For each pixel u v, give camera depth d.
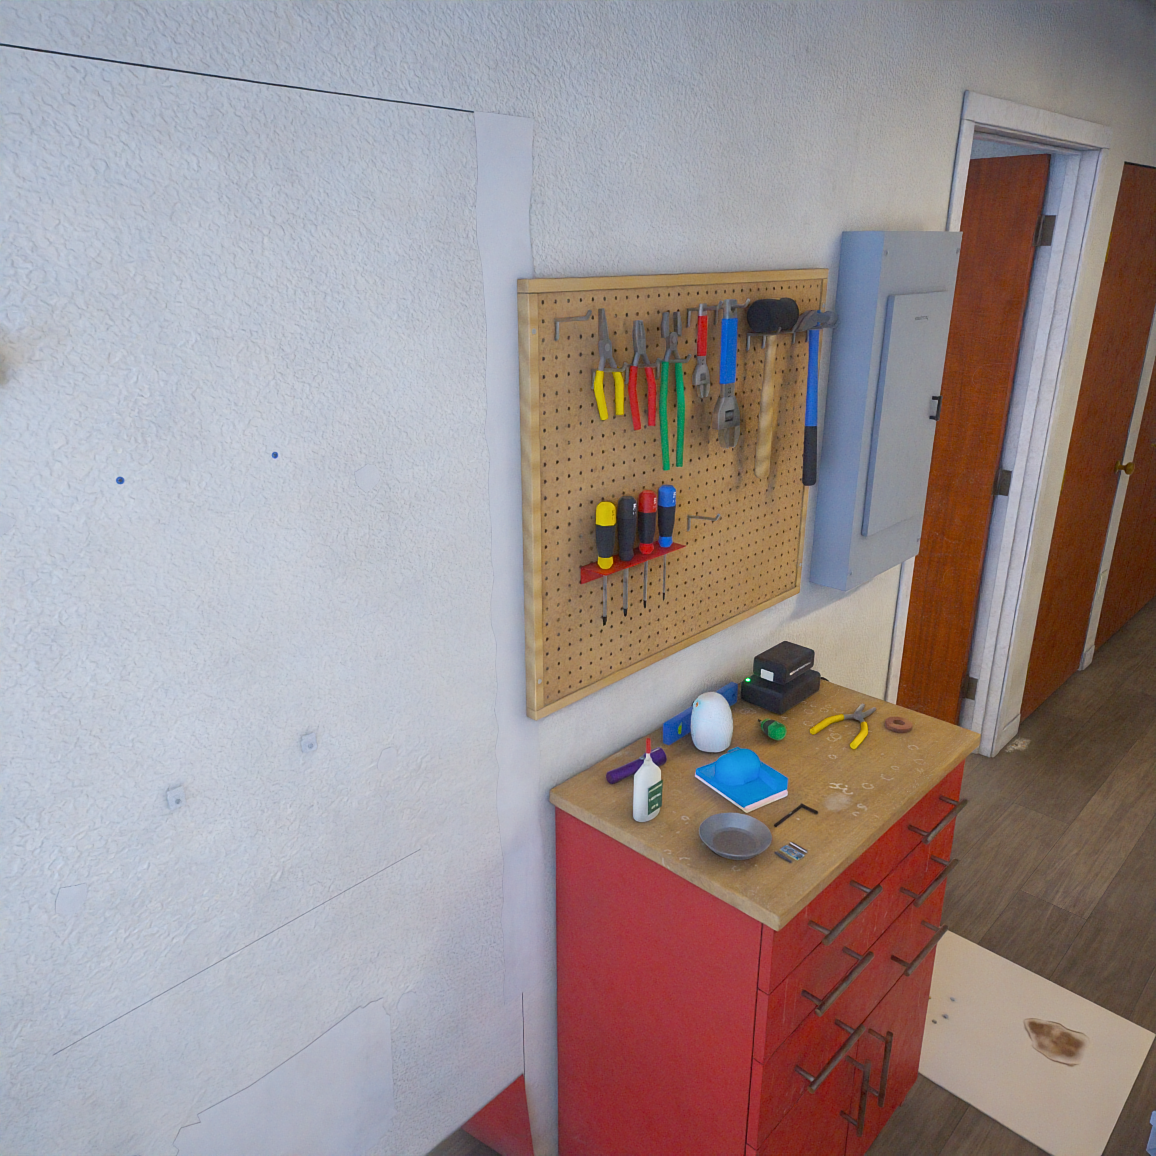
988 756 3.444
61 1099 1.060
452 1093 1.574
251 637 1.092
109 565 0.955
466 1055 1.578
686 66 1.402
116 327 0.907
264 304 1.009
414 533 1.232
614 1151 1.709
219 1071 1.210
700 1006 1.444
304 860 1.228
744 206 1.586
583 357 1.357
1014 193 2.888
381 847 1.322
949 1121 2.027
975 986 2.380
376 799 1.294
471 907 1.497
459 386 1.229
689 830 1.449
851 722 1.779
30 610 0.911
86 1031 1.061
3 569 0.886
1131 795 3.214
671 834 1.439
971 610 3.302
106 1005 1.071
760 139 1.575
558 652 1.473
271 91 0.963
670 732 1.685
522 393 1.302
